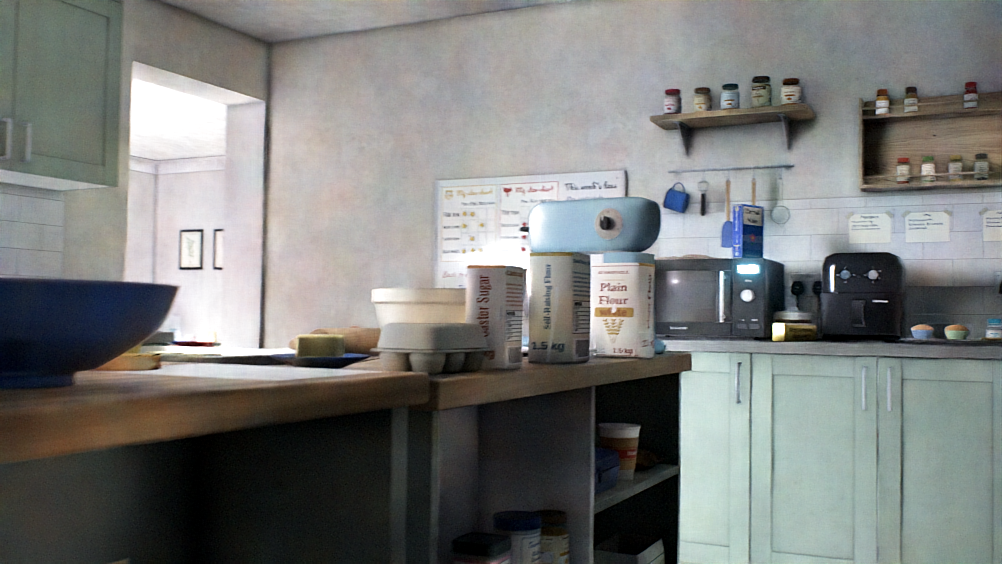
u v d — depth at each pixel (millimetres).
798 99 3680
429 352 1311
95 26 3617
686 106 4011
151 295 875
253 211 4946
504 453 1844
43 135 3414
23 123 3321
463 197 4432
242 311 4951
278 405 953
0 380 854
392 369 1350
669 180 4030
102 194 4021
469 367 1413
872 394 3110
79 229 3917
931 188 3578
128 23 4146
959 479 2997
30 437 703
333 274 4741
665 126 3966
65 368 865
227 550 1276
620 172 4111
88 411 750
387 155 4633
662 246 4025
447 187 4470
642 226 2134
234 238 4993
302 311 4813
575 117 4223
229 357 1429
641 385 2326
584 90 4209
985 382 2977
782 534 3221
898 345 3064
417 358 1324
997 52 3516
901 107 3640
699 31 3999
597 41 4192
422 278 4523
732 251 3567
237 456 1274
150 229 8909
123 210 4120
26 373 849
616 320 1988
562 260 1697
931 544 3024
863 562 3102
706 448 3342
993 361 2963
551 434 1804
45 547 1085
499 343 1469
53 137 3451
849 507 3133
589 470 1769
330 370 1228
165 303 908
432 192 4518
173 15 4379
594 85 4190
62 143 3485
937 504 3021
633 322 1972
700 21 3999
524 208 4298
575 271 1703
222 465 1285
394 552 1177
